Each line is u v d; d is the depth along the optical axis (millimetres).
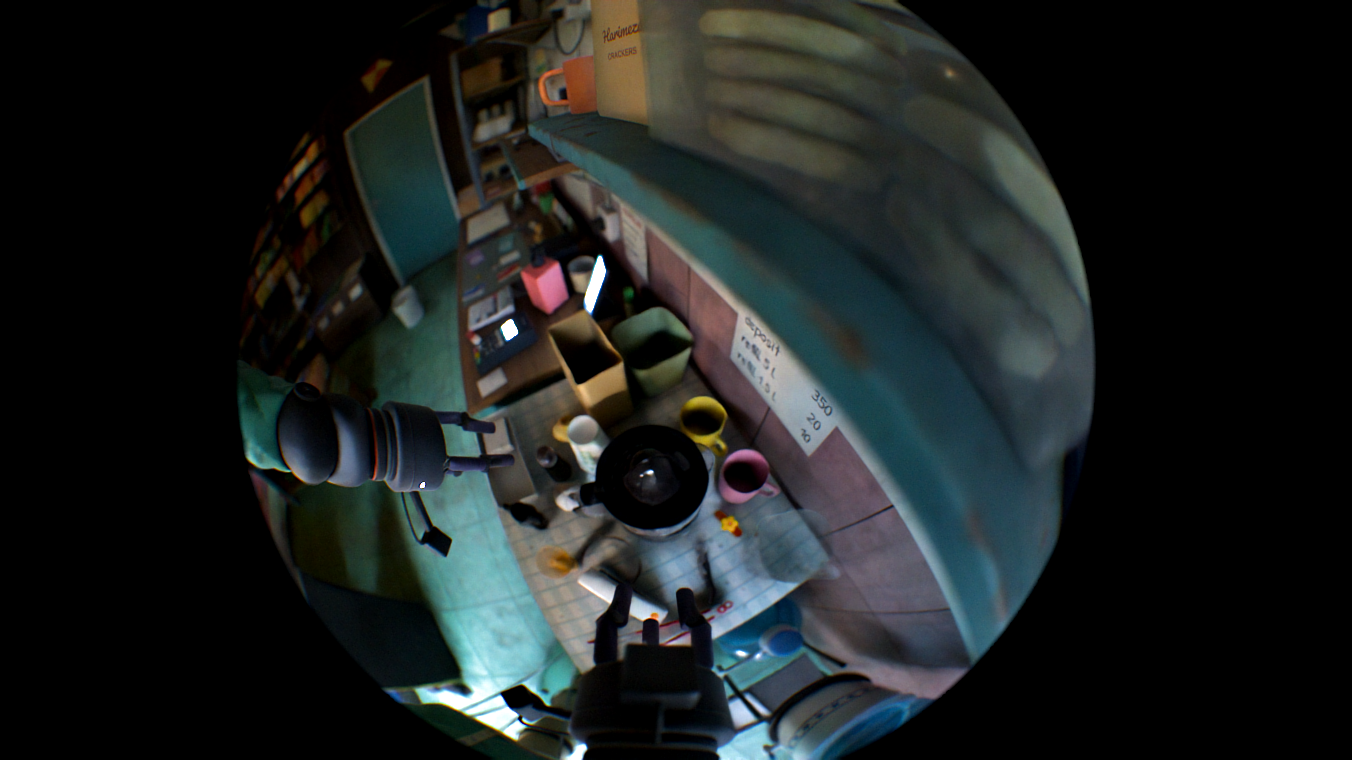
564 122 245
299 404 85
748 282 86
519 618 906
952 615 156
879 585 341
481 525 1163
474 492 1259
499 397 700
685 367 659
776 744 203
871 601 367
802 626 784
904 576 279
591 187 854
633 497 402
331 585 266
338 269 1615
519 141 644
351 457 132
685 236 105
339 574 671
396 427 184
